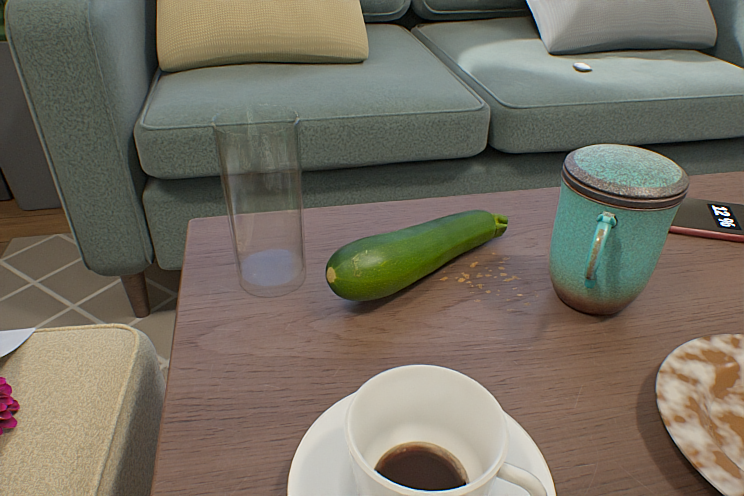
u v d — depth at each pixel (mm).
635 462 343
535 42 1187
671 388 370
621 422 368
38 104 793
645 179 385
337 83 943
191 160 866
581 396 386
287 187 959
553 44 1111
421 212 593
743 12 1130
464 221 507
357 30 1039
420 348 423
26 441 439
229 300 467
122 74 860
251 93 914
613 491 326
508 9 1403
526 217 587
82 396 482
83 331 555
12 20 737
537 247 540
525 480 263
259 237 549
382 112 904
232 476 331
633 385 395
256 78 972
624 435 359
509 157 1047
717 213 581
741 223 565
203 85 934
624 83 1000
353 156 916
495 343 429
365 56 1063
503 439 274
